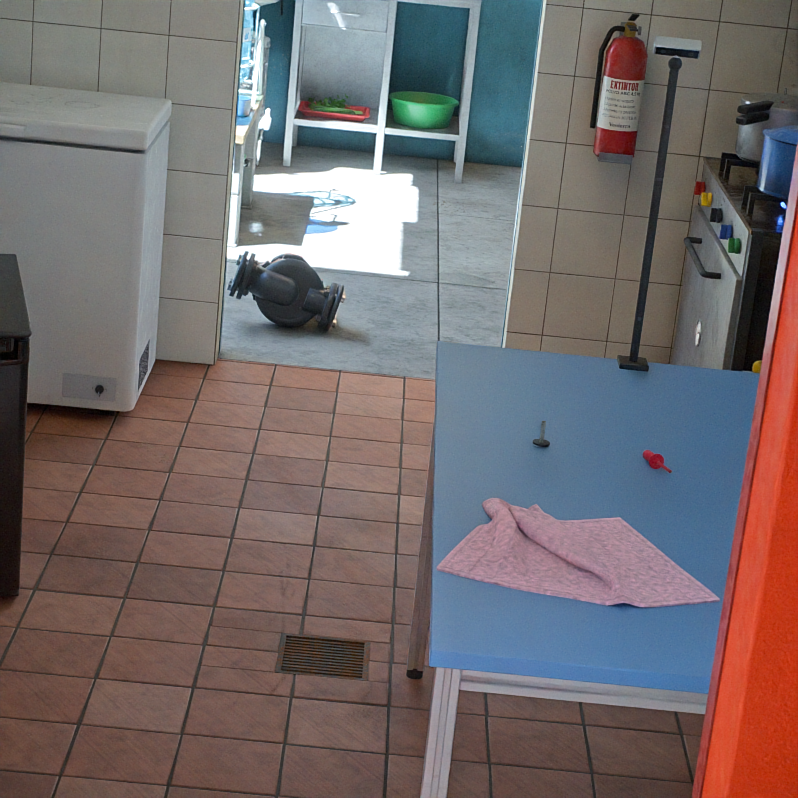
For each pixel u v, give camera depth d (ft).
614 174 19.890
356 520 16.921
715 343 17.625
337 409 19.634
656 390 12.960
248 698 13.647
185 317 20.424
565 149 19.826
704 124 19.727
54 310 18.239
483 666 8.950
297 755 12.962
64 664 13.869
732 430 12.328
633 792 12.931
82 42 19.563
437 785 9.209
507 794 12.750
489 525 10.296
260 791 12.480
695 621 9.518
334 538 16.500
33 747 12.726
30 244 18.049
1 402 14.136
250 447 18.371
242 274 21.778
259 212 27.191
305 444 18.593
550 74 19.592
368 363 21.162
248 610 15.015
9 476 14.332
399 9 31.113
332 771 12.809
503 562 9.887
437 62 31.362
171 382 19.921
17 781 12.307
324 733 13.287
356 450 18.569
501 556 9.941
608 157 19.356
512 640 9.113
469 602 9.469
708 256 18.469
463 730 13.517
